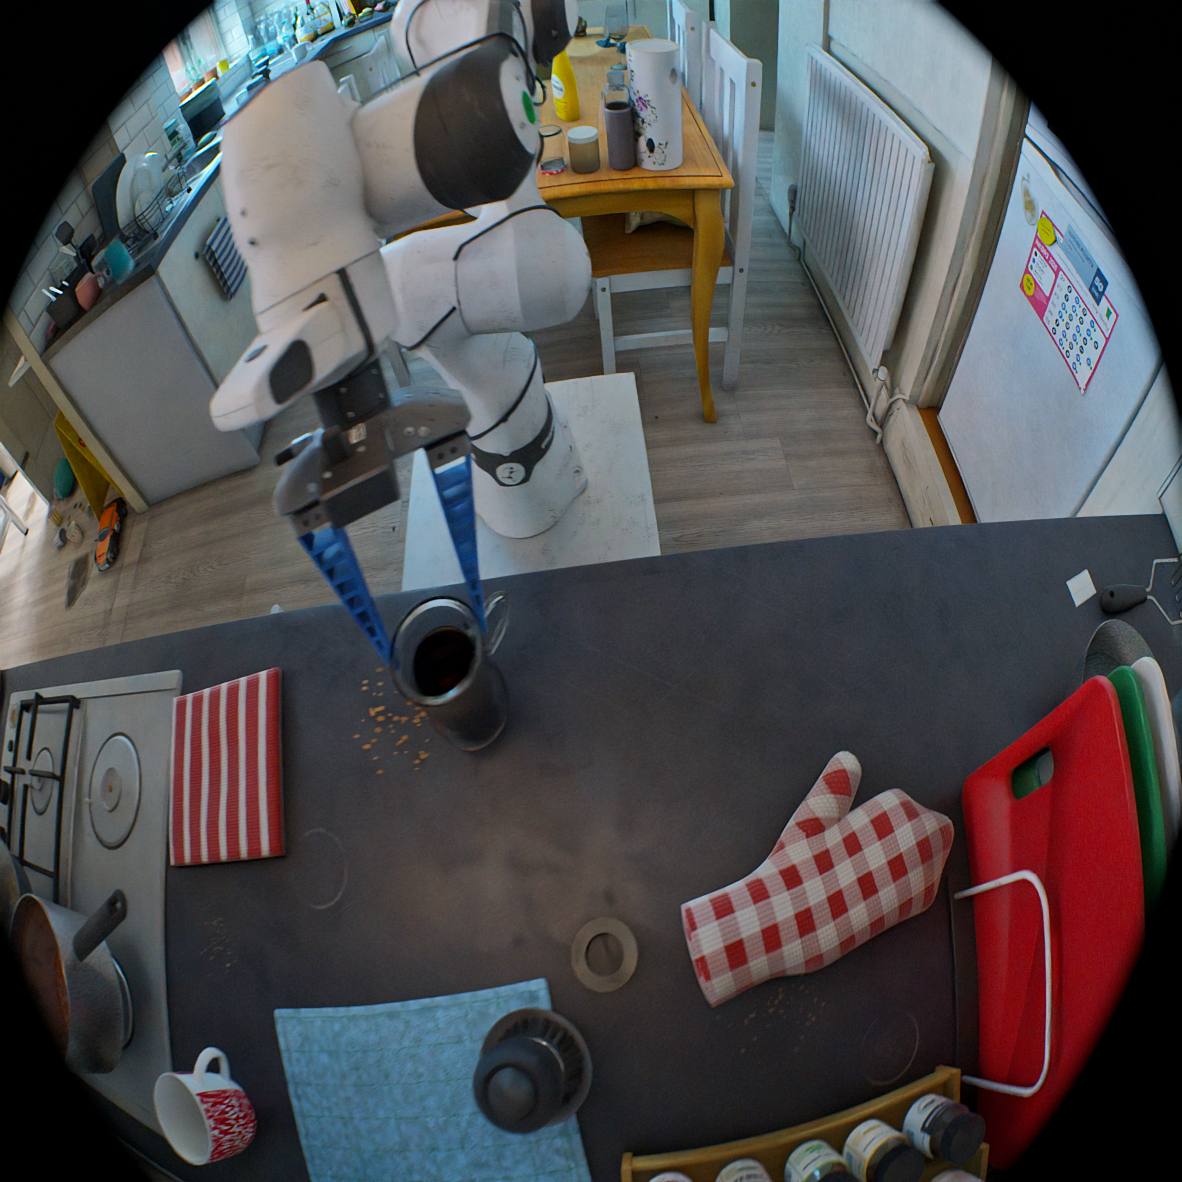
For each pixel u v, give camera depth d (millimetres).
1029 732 331
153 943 466
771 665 523
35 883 495
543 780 508
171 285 1312
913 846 392
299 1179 368
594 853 480
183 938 471
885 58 996
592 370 1927
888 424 1631
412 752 530
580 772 508
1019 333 947
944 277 1127
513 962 451
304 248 264
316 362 285
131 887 492
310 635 591
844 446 1709
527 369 661
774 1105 375
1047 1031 231
